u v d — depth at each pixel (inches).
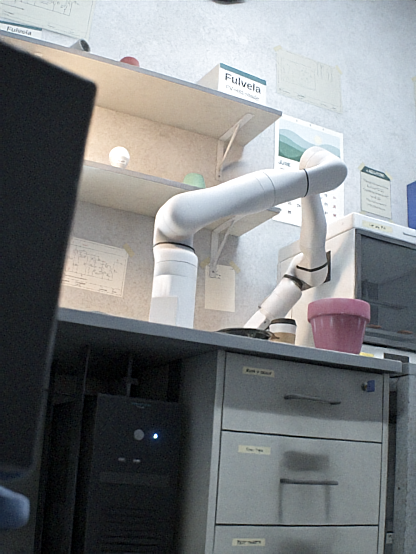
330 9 104.79
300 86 97.78
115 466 48.92
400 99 106.74
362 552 51.84
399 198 101.33
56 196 25.46
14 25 71.90
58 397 70.11
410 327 83.00
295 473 50.84
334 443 52.90
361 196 97.82
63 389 70.53
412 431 55.06
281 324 61.84
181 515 50.99
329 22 103.92
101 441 48.91
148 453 50.21
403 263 81.46
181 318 55.12
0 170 23.97
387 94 105.65
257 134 87.26
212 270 84.49
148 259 81.32
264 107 81.34
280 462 50.50
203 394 51.31
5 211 24.01
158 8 90.29
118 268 79.41
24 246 24.43
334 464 52.48
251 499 48.82
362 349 68.42
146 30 88.60
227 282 85.17
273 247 89.30
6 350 23.65
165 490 50.10
